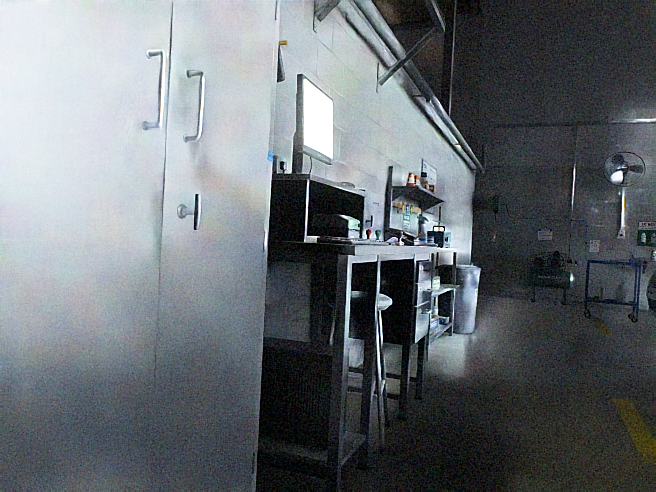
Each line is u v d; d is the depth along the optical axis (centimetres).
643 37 876.8
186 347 115.7
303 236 177.7
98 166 89.9
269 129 145.4
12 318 76.6
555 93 929.7
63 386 85.7
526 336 545.8
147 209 101.8
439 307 553.7
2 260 74.6
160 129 103.9
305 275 284.0
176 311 111.8
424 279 284.4
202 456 123.8
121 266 96.2
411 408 288.8
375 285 206.1
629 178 839.4
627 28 886.2
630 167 852.2
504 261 962.2
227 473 134.7
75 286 86.8
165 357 109.3
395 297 274.7
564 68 924.2
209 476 127.0
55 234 82.6
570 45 920.5
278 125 245.4
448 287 484.6
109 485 96.4
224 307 129.1
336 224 220.3
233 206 130.3
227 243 128.7
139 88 97.9
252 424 145.5
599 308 856.8
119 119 93.8
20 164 76.4
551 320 680.0
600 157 901.4
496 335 542.3
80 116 85.8
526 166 948.1
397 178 453.3
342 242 174.1
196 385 120.0
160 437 109.2
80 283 87.7
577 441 251.6
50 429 83.8
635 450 243.7
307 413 191.0
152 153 102.2
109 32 90.5
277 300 254.4
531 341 517.8
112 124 92.3
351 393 230.6
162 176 105.3
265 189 145.0
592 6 907.1
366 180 373.1
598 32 903.3
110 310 94.3
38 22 77.8
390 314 275.7
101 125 90.0
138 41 97.0
